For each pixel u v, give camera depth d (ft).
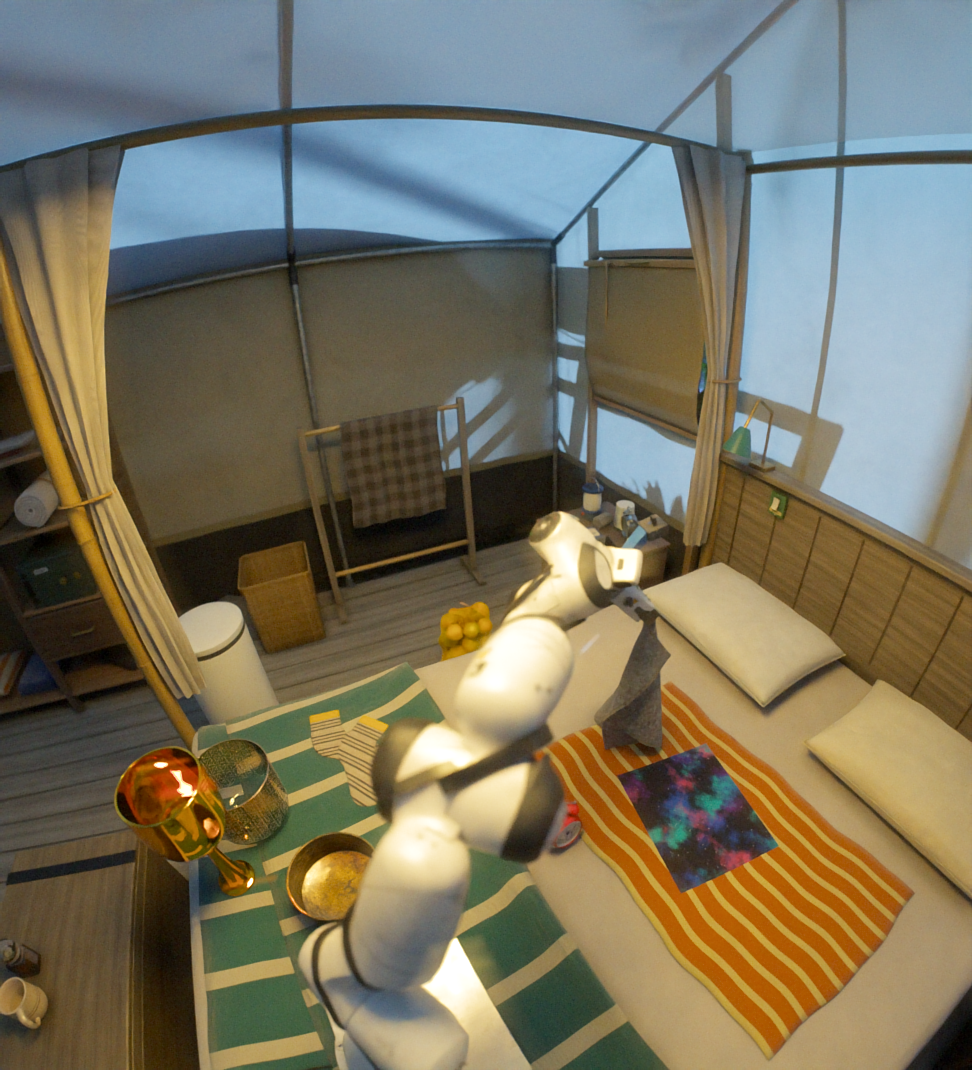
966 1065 1.927
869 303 3.646
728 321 4.727
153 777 2.593
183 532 7.863
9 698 6.166
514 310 8.490
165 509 7.581
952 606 3.291
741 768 3.607
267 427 7.739
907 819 2.652
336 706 4.505
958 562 3.429
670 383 6.228
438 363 8.436
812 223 3.865
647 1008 2.182
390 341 7.933
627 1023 2.003
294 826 3.388
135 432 6.841
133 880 3.138
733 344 4.934
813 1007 1.964
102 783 5.454
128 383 6.479
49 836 4.613
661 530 2.880
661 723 3.739
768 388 5.090
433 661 7.660
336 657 7.809
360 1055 1.818
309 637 8.071
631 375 6.904
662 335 6.100
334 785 3.737
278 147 4.299
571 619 2.587
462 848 1.445
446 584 9.472
